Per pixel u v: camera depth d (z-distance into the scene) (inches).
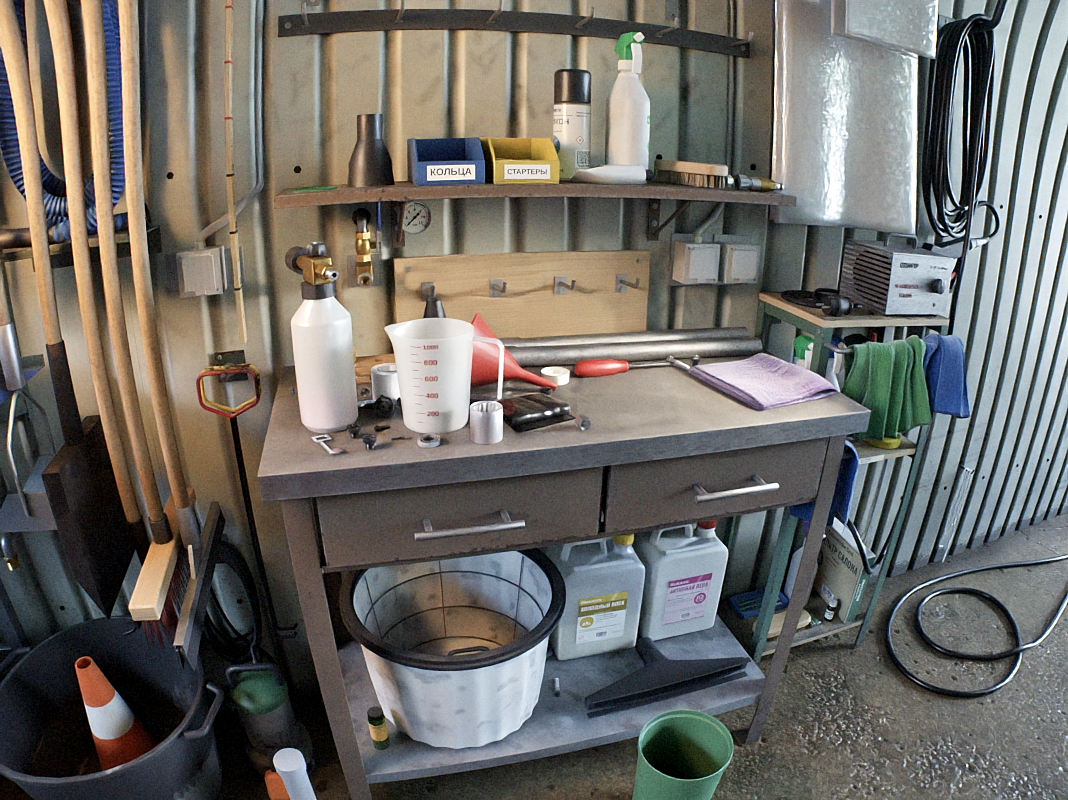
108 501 40.11
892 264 47.20
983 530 80.24
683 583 56.33
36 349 41.66
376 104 42.37
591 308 51.41
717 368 46.44
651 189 41.44
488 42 42.46
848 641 66.29
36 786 34.38
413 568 54.79
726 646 57.48
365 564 36.94
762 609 58.25
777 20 43.66
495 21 41.66
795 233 54.22
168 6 35.52
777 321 56.90
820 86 45.12
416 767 44.95
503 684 43.99
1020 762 47.28
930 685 57.12
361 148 38.77
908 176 49.34
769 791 48.81
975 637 63.82
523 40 43.15
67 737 46.14
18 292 39.70
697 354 49.53
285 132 41.48
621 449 36.72
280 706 47.26
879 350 46.52
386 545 36.27
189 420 47.28
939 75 48.50
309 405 36.10
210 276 41.83
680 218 51.65
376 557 36.40
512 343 48.24
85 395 44.15
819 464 42.34
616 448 36.61
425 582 55.62
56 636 46.80
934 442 69.36
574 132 42.40
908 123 47.77
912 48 41.14
